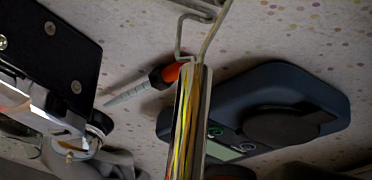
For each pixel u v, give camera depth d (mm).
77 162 692
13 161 816
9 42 417
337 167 653
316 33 435
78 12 460
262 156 659
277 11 419
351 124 556
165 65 512
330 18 416
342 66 469
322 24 424
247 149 567
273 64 468
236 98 487
